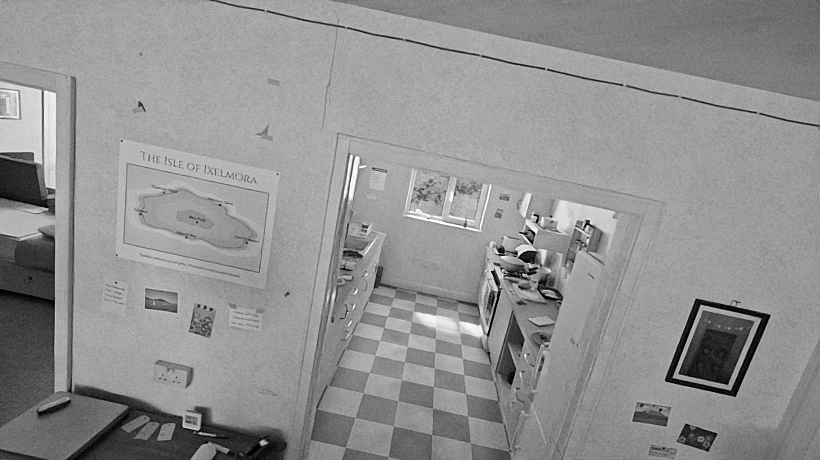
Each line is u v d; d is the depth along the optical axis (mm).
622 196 1401
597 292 1638
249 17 1369
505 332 3614
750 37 942
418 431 2957
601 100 1360
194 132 1463
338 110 1417
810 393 1478
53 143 4941
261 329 1614
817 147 1351
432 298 5565
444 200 5557
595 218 3574
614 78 1343
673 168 1392
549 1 978
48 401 1597
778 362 1518
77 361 1695
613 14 975
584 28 1108
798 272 1443
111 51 1419
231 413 1705
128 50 1415
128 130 1475
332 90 1404
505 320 3706
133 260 1583
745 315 1482
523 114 1384
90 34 1411
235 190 1499
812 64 1024
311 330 1585
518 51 1343
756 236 1425
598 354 1536
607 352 1532
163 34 1397
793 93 1290
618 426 1613
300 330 1605
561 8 1005
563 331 2240
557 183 1404
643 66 1330
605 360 1539
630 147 1386
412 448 2782
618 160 1397
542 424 2256
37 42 1428
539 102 1373
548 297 3733
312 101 1415
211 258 1561
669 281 1477
